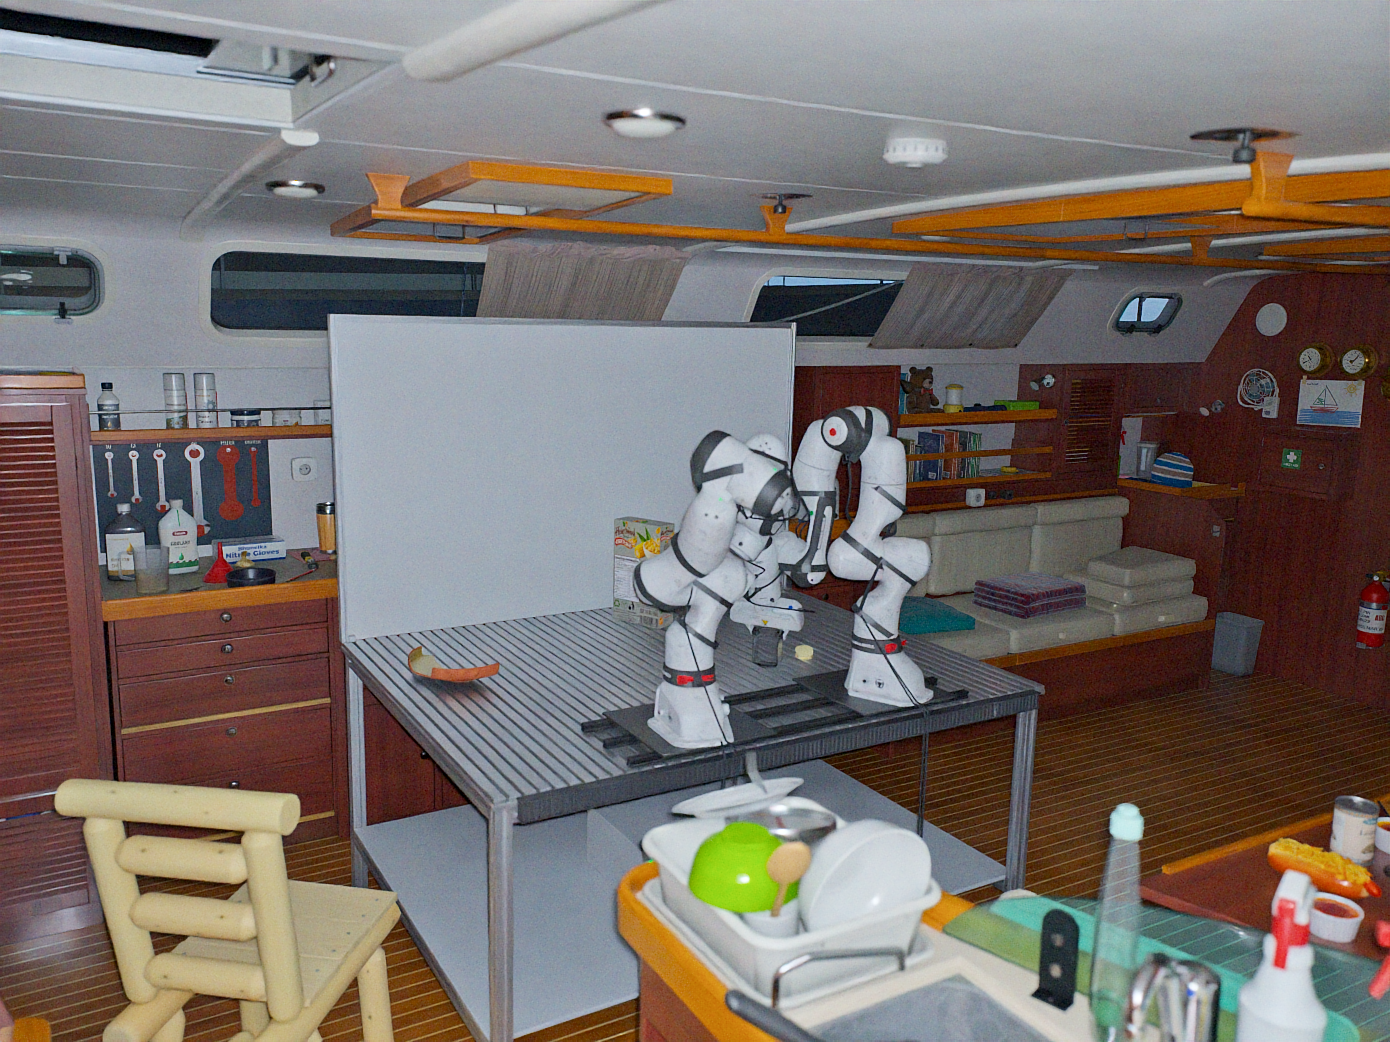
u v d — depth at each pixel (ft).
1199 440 19.615
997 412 17.499
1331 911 6.427
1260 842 7.493
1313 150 6.258
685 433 12.206
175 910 6.828
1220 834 12.960
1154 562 17.335
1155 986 3.716
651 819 9.972
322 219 10.481
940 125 5.673
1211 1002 4.116
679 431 12.164
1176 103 4.814
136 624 10.935
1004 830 12.881
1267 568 18.724
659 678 9.871
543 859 10.361
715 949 4.911
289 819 6.470
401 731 12.458
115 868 6.786
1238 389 18.448
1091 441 18.719
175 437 12.030
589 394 11.548
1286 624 18.519
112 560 11.657
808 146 6.568
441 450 10.856
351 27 3.912
